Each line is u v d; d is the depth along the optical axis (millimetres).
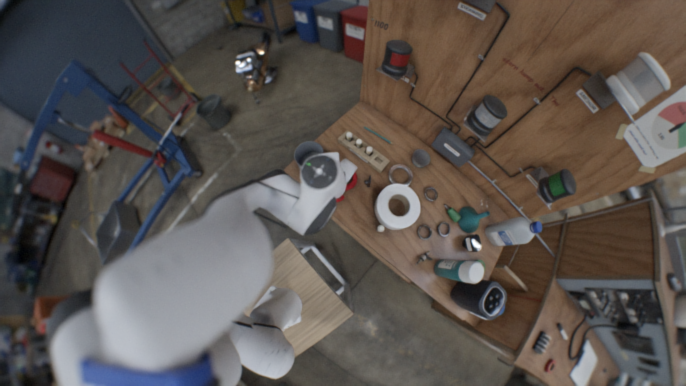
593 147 199
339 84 1928
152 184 1559
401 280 1254
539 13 140
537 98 268
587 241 330
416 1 303
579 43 115
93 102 1501
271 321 382
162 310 67
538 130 316
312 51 2203
